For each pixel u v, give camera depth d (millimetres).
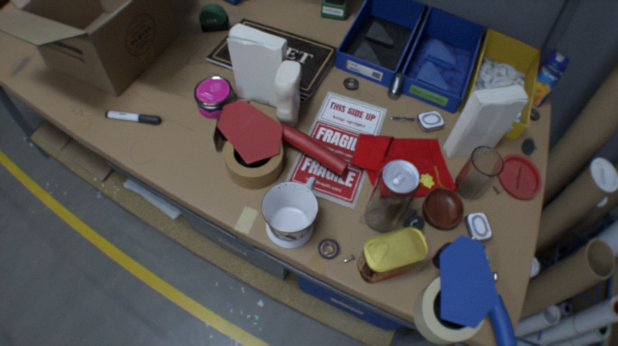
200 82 819
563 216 747
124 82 861
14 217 1587
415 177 562
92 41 719
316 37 990
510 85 661
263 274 1293
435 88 808
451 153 749
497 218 677
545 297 658
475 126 678
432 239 656
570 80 916
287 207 684
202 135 796
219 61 907
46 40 623
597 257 582
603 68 826
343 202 703
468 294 539
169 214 1414
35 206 1632
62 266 1462
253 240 664
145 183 831
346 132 800
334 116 826
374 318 1088
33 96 867
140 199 1463
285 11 1060
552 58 736
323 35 995
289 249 649
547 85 788
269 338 1329
